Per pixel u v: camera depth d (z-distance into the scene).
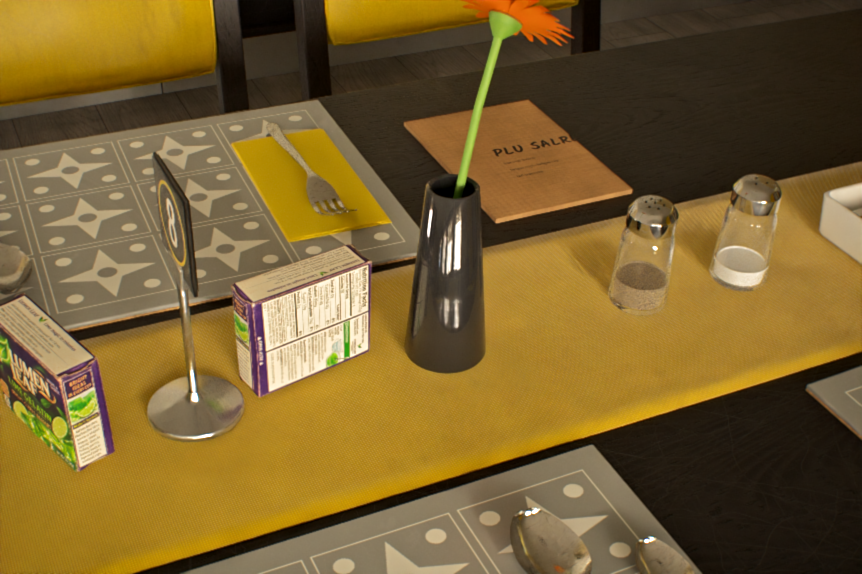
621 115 1.087
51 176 0.955
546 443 0.714
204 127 1.033
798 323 0.824
